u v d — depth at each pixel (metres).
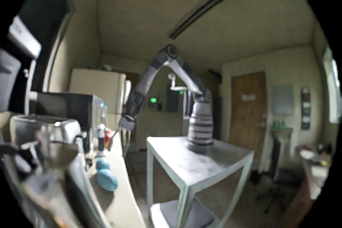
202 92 0.612
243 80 1.876
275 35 0.782
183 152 0.580
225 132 2.252
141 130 2.672
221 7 0.818
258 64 1.509
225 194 1.046
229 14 0.885
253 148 1.556
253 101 1.666
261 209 0.509
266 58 1.316
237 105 2.017
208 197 1.058
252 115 1.674
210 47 1.802
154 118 2.850
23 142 0.065
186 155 0.536
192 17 1.082
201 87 0.603
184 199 0.286
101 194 0.192
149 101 2.737
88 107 0.414
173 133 3.157
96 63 1.841
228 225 0.516
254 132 1.595
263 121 1.439
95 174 0.271
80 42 0.790
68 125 0.178
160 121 2.940
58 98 0.328
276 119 1.186
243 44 1.401
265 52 1.309
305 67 0.518
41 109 0.268
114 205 0.170
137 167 1.847
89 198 0.057
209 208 0.851
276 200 0.477
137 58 2.557
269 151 1.222
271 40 0.939
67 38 0.496
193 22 1.221
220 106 3.681
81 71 0.792
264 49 1.257
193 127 0.627
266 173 1.147
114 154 0.467
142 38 1.707
